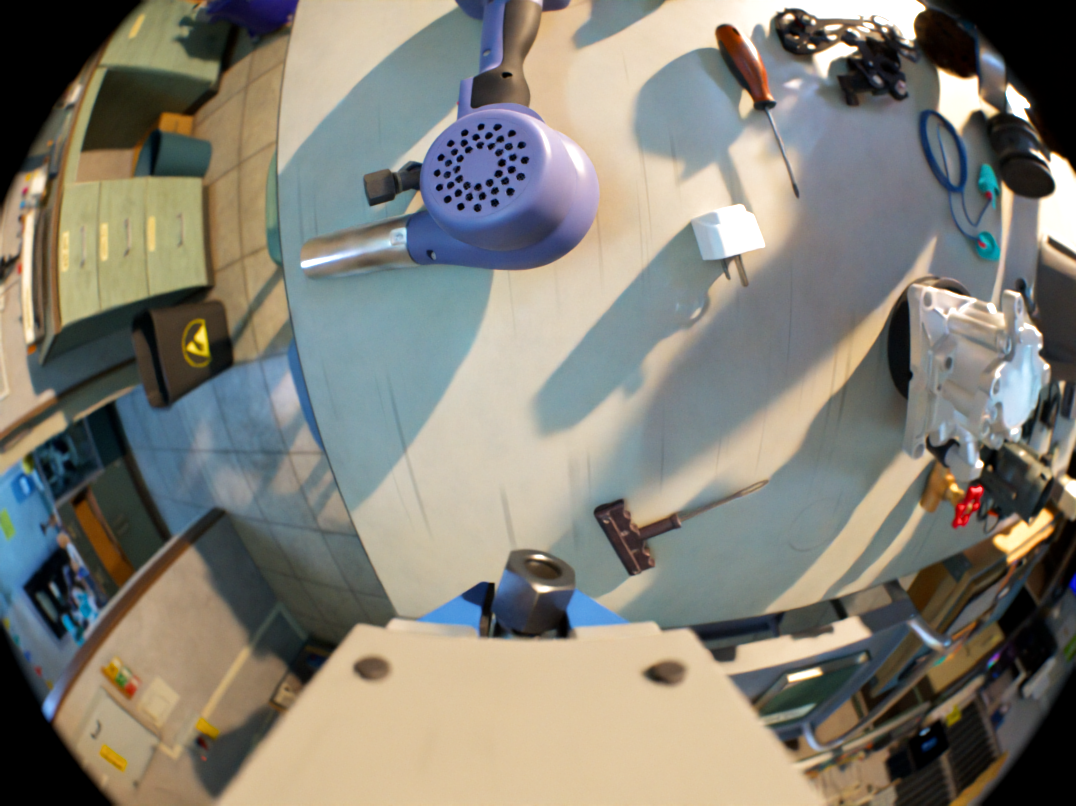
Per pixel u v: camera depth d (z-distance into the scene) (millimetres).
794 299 221
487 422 283
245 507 1463
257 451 1295
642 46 159
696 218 198
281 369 1125
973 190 130
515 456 292
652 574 330
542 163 128
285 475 1321
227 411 1237
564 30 158
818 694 344
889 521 285
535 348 257
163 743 489
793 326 229
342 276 225
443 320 255
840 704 380
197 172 762
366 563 1461
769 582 326
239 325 1072
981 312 122
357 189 219
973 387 129
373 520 339
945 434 168
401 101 189
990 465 206
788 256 209
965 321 130
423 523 332
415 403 283
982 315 120
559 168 134
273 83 677
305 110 188
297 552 1524
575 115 189
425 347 264
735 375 249
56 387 480
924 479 260
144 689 583
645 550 308
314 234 234
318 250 204
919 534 289
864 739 777
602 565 330
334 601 1650
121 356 861
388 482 317
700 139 186
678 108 178
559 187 139
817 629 324
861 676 356
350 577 1527
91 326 514
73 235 274
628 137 192
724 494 288
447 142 132
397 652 54
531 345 257
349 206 225
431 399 280
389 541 348
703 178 198
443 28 159
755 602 340
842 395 242
